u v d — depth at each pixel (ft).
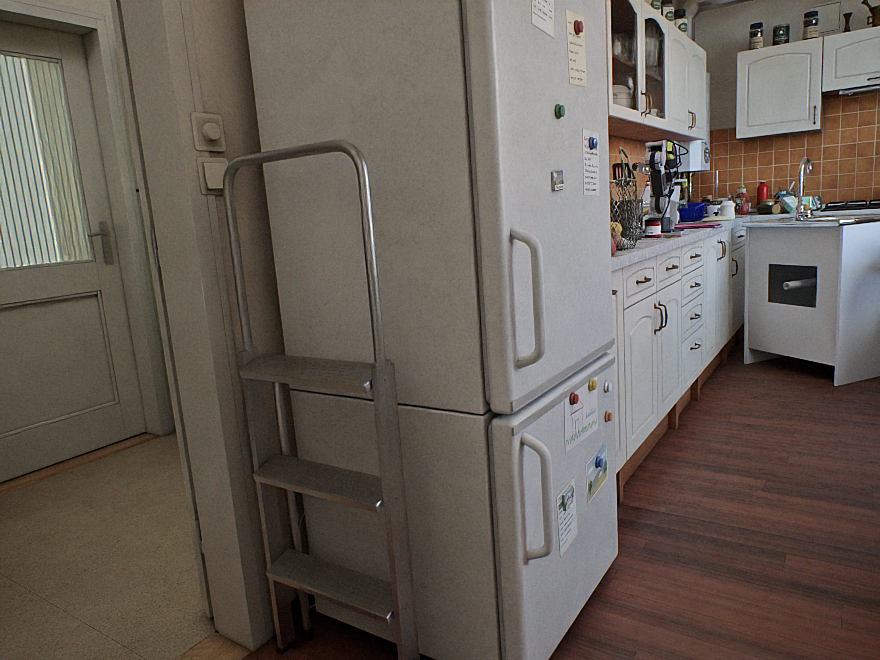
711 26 15.049
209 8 4.522
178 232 4.585
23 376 9.273
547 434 4.330
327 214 4.401
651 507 6.955
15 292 9.092
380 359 3.926
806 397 10.177
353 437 4.677
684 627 4.990
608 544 5.535
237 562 4.968
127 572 6.421
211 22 4.540
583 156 4.675
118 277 10.347
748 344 12.300
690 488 7.335
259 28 4.426
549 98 4.140
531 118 3.930
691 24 14.279
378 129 4.021
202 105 4.493
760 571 5.645
